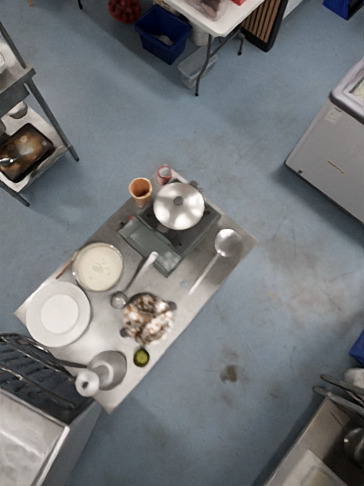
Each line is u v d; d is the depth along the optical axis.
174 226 1.120
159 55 2.606
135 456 1.892
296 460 1.670
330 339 2.068
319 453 1.679
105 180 2.358
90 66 2.627
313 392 1.985
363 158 1.751
